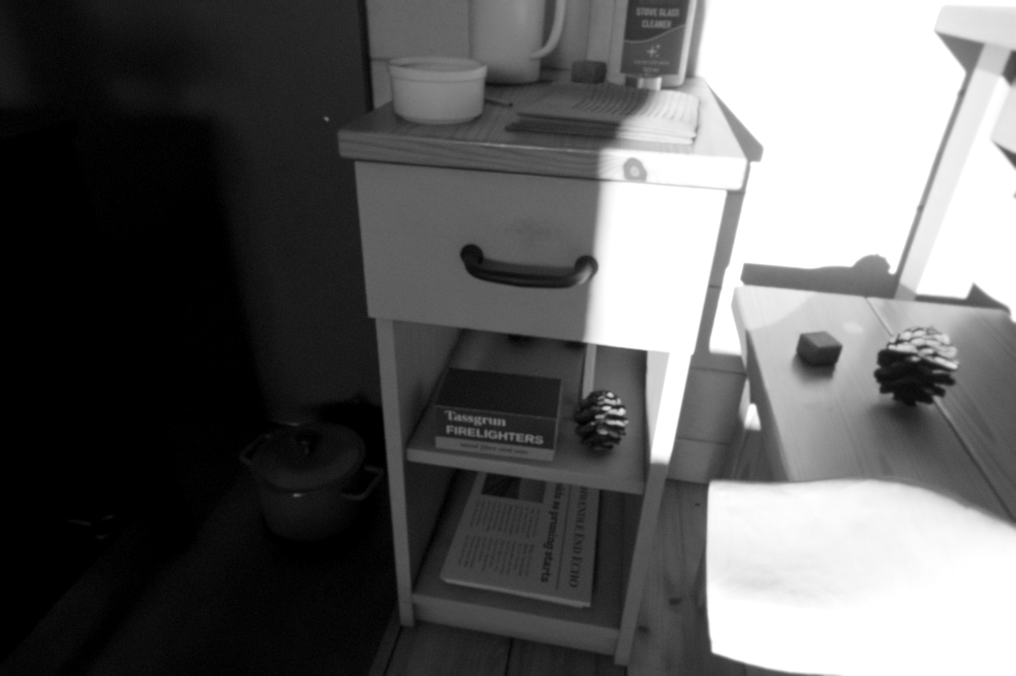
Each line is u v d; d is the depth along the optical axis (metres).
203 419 1.241
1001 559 0.305
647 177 0.497
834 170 0.847
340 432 1.019
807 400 0.580
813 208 0.875
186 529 0.973
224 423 1.233
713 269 0.942
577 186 0.520
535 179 0.523
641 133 0.519
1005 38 0.600
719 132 0.551
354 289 1.033
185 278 1.081
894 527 0.326
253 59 0.880
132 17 0.882
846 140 0.826
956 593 0.299
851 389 0.597
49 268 0.688
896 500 0.337
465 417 0.710
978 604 0.297
